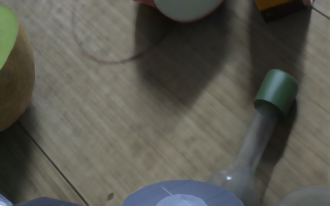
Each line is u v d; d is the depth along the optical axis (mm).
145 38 322
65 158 313
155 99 306
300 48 287
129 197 100
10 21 311
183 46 312
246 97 288
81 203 300
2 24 312
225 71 297
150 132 300
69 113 323
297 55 286
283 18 296
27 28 357
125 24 331
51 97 331
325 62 279
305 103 276
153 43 319
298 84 280
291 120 275
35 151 322
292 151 270
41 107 331
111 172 300
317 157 265
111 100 316
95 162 306
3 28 310
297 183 264
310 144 268
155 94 307
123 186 295
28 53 311
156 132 299
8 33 306
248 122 283
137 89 312
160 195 100
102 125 312
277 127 277
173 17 305
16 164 323
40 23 354
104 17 338
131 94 313
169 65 311
